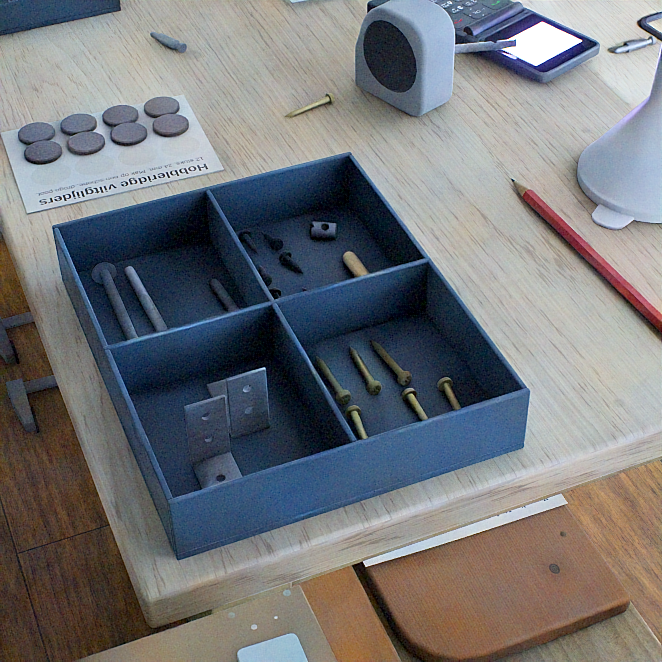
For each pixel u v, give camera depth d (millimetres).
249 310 677
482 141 858
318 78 919
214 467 642
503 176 829
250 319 681
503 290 747
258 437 659
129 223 749
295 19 982
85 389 692
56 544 1560
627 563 1526
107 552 1550
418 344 708
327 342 711
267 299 685
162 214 754
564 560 1228
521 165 837
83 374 701
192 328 669
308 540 615
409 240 721
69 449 1673
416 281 711
